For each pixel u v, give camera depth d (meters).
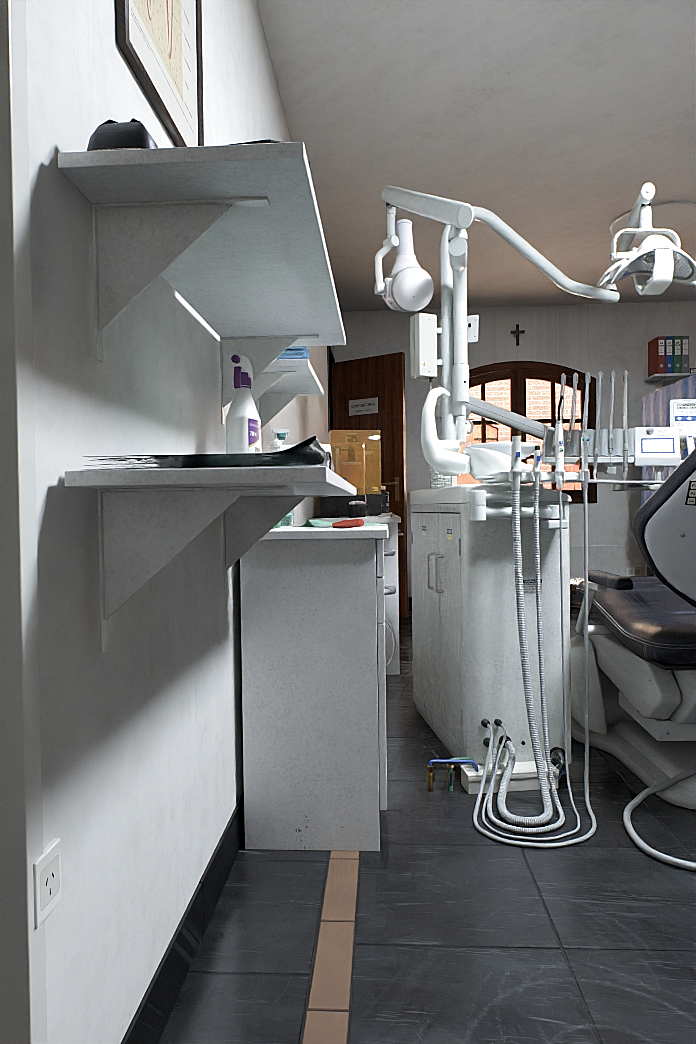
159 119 1.182
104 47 0.947
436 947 1.323
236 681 1.738
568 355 5.517
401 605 5.219
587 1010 1.153
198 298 1.256
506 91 2.658
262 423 2.058
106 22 0.955
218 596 1.560
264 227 0.943
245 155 0.759
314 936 1.359
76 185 0.813
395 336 5.591
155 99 1.127
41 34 0.769
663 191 3.531
